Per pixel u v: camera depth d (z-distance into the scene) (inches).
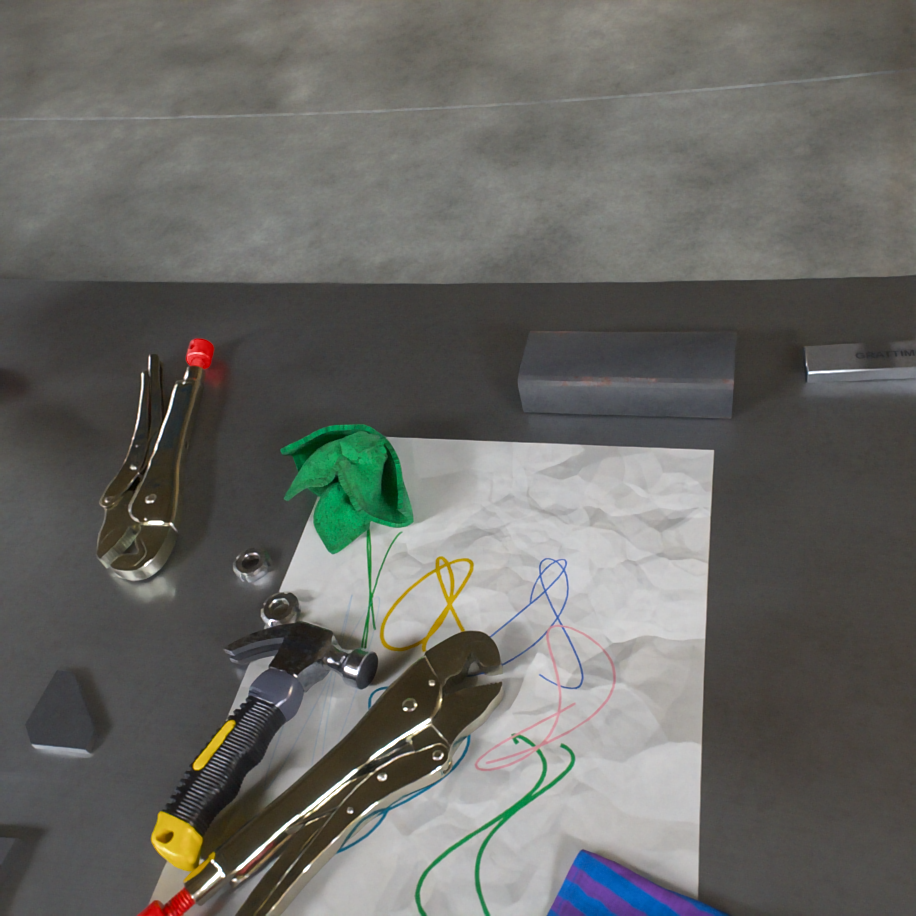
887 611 22.55
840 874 19.04
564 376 27.54
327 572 26.09
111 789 22.89
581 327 31.24
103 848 21.97
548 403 28.29
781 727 21.09
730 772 20.61
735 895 19.06
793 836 19.60
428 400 30.12
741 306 30.57
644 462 26.82
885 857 19.12
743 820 19.93
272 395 31.56
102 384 33.43
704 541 24.67
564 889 19.42
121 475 29.25
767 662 22.15
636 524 25.40
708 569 24.09
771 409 27.38
